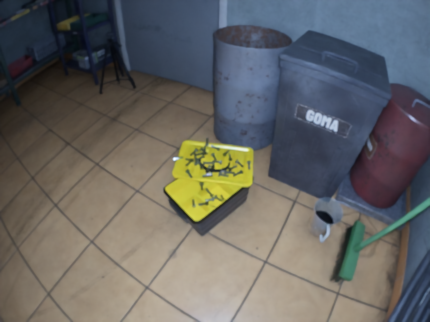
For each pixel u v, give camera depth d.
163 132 1.452
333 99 0.770
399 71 0.969
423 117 0.729
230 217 1.075
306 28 1.118
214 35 1.080
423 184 0.938
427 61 0.832
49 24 2.088
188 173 0.999
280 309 0.796
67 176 1.199
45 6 1.895
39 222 0.986
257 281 0.877
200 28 1.443
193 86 1.826
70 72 2.149
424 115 0.738
